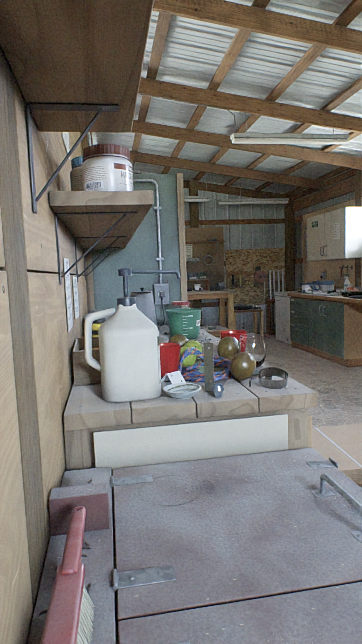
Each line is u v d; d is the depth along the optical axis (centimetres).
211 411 104.8
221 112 483.0
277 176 685.4
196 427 102.2
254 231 823.3
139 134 570.7
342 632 51.4
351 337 530.3
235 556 65.9
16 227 60.3
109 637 52.0
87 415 100.1
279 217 828.9
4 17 49.0
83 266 237.3
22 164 67.8
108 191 99.5
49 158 104.8
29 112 74.3
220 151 606.0
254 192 812.2
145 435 100.4
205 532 72.3
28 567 56.0
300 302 638.6
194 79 411.6
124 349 105.5
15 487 51.3
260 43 341.8
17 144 64.4
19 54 57.2
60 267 111.1
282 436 105.9
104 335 105.5
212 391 113.9
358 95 409.3
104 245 227.5
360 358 534.9
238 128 522.0
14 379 54.0
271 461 98.1
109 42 55.1
